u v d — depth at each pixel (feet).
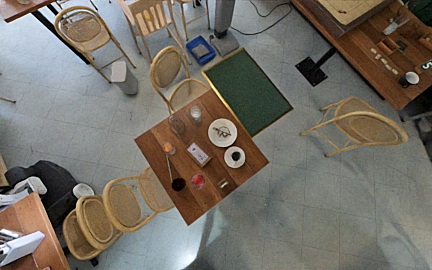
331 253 5.471
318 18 4.515
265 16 7.553
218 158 3.657
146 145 3.686
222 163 3.629
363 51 4.338
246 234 5.553
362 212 5.772
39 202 3.434
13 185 4.712
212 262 5.353
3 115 6.322
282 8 7.697
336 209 5.779
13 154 6.004
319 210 5.762
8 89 6.562
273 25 7.474
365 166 6.130
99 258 5.323
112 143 6.156
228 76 6.845
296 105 6.625
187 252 5.404
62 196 5.196
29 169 5.141
